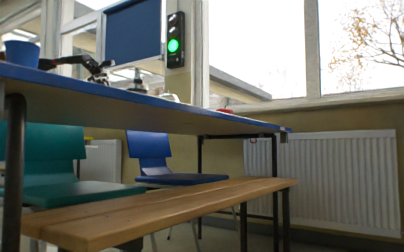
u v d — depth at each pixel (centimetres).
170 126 132.4
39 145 123.1
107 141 288.3
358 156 164.9
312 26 199.5
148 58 282.7
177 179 142.3
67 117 97.4
